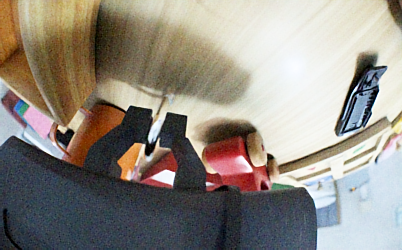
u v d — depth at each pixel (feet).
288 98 0.296
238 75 0.274
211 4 0.168
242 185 0.403
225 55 0.243
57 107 0.179
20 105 0.269
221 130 0.440
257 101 0.323
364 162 0.504
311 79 0.238
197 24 0.200
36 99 0.180
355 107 0.238
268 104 0.324
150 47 0.243
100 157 0.168
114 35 0.217
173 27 0.207
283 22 0.166
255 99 0.319
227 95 0.323
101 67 0.286
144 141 0.259
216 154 0.393
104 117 0.366
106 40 0.225
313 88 0.255
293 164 0.567
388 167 2.437
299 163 0.540
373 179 3.259
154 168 0.762
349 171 0.595
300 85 0.259
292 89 0.273
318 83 0.240
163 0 0.165
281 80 0.262
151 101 0.373
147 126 0.242
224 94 0.322
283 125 0.378
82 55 0.196
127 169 0.387
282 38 0.190
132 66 0.283
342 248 2.771
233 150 0.362
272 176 0.493
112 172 0.178
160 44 0.237
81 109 0.316
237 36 0.208
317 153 0.482
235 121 0.396
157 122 0.194
